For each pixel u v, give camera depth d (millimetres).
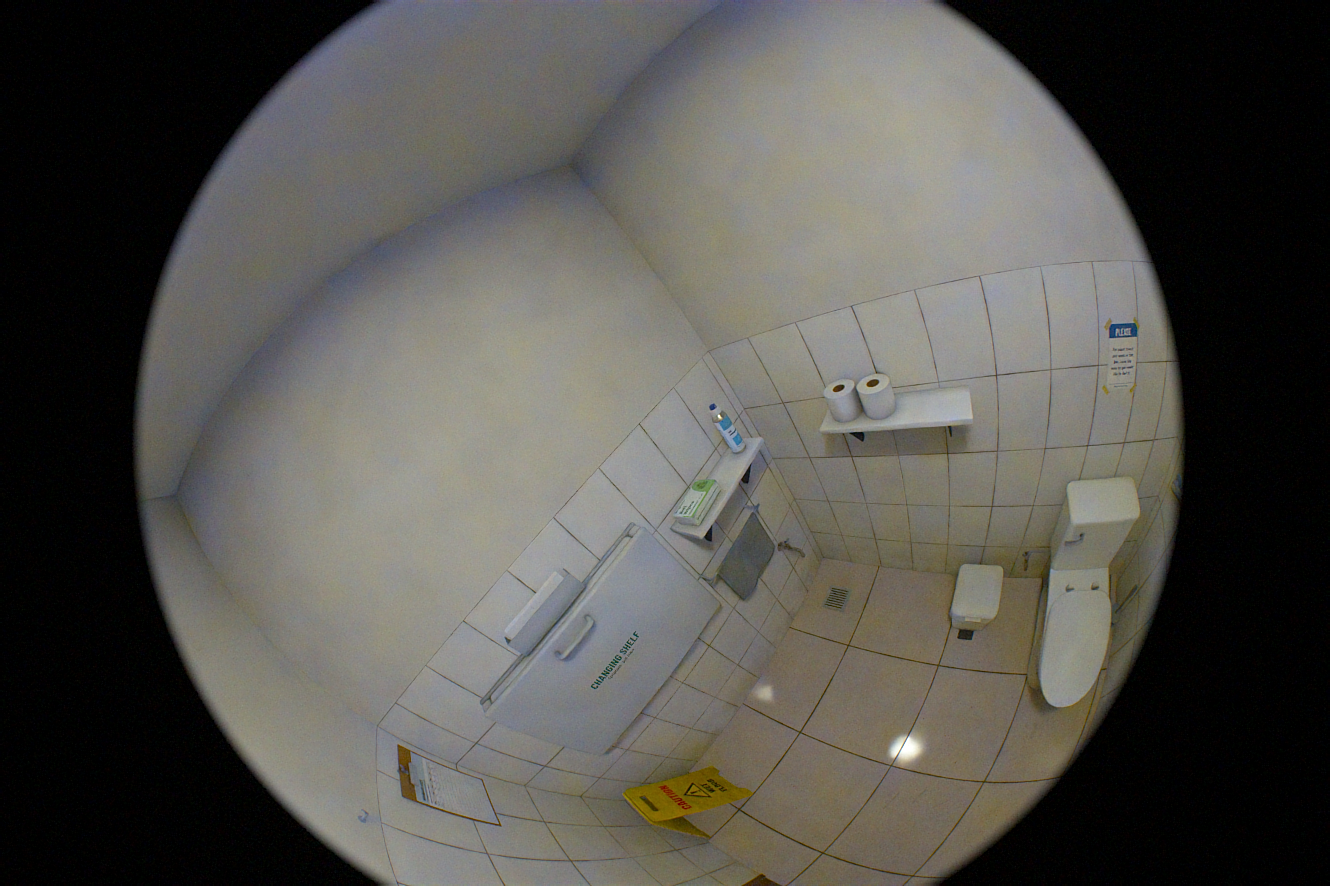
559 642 749
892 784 517
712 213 811
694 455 1178
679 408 1147
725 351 1199
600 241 979
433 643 612
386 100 169
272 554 354
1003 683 507
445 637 636
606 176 878
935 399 709
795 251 757
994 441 661
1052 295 293
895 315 693
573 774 765
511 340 807
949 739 515
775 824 630
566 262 905
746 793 835
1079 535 345
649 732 986
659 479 1081
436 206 617
